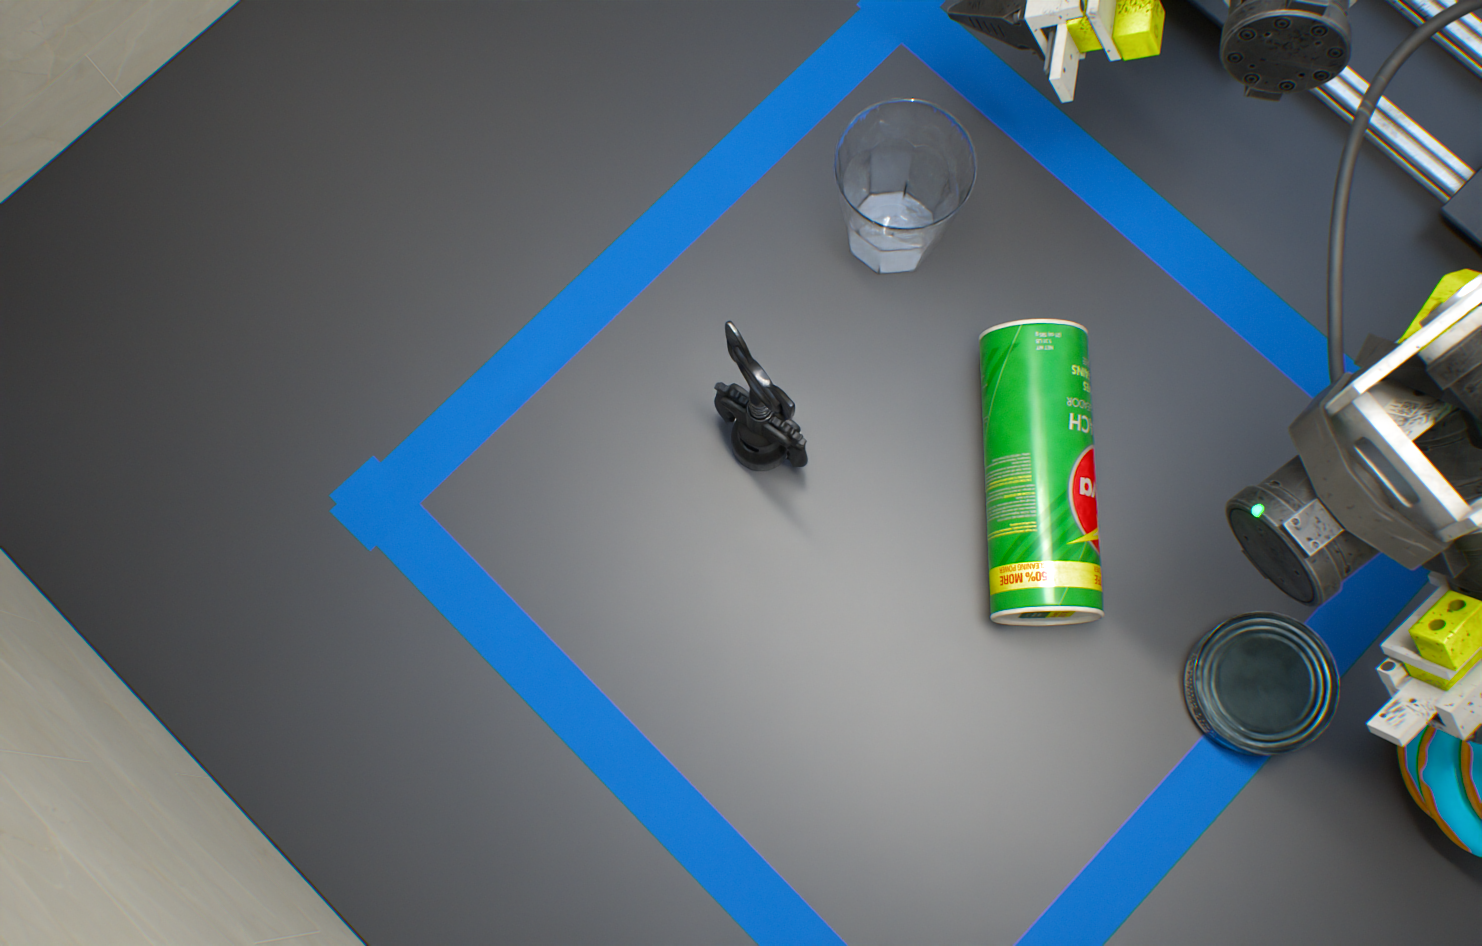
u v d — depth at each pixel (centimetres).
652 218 111.0
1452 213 107.6
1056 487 99.8
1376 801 101.8
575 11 114.6
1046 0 90.6
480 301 109.9
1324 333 108.6
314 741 103.4
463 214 111.3
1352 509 72.5
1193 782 102.1
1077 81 112.9
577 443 107.6
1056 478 99.9
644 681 104.0
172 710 104.0
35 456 107.8
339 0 115.0
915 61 113.4
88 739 87.7
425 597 105.4
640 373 108.6
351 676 104.3
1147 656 104.0
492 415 108.0
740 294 109.8
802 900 100.9
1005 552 100.1
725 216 111.0
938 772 102.5
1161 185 111.1
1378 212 110.5
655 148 112.2
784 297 109.7
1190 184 111.1
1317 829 101.4
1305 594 76.4
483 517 106.5
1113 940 100.1
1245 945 99.9
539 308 109.7
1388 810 101.6
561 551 106.0
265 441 107.9
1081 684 103.6
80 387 108.9
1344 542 74.5
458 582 105.6
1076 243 110.3
